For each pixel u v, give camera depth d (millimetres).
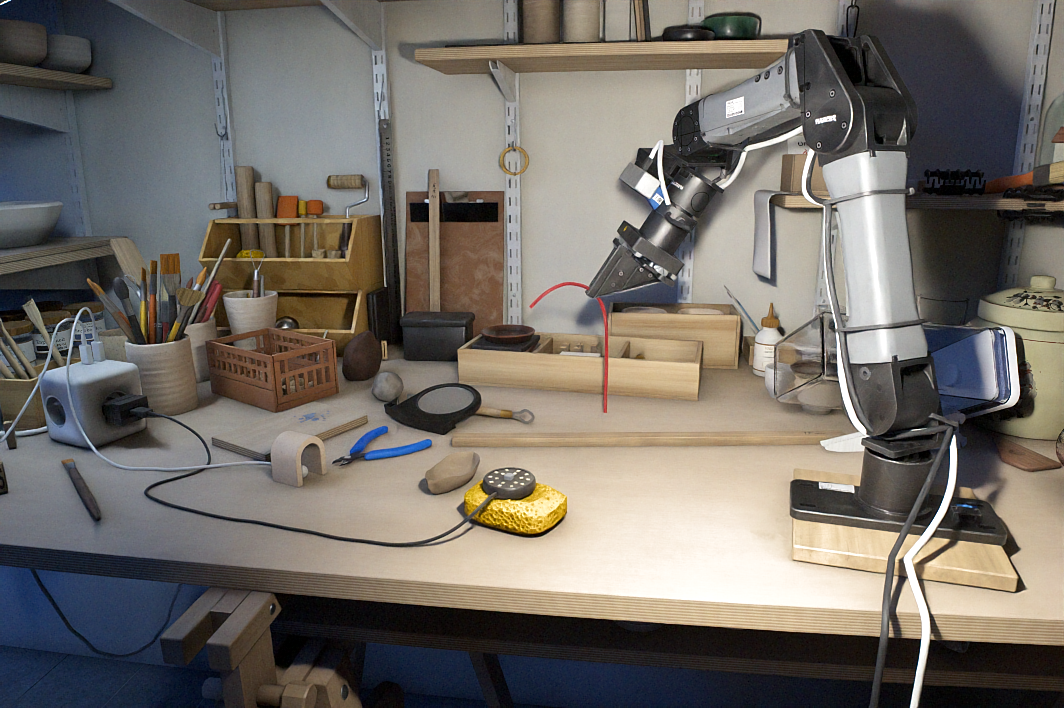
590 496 774
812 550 633
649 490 787
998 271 1268
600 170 1320
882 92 653
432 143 1349
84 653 1785
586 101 1293
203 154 1415
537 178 1339
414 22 1299
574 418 1013
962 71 1196
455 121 1333
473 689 1645
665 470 838
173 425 993
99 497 773
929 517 662
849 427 968
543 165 1332
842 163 661
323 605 792
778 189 1286
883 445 661
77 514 734
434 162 1357
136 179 1447
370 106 1347
